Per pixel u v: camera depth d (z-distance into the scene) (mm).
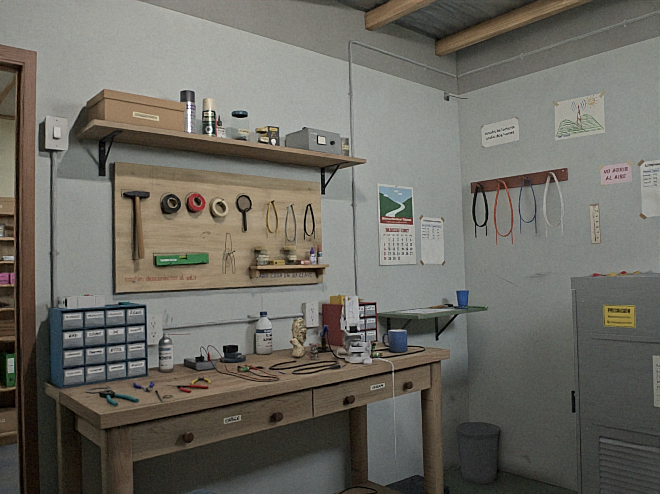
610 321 2256
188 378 1916
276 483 2533
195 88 2366
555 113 3099
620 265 2826
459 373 3475
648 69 2720
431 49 3455
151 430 1565
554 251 3102
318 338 2741
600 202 2907
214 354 2362
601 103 2901
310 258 2638
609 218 2870
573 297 2379
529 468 3198
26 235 1900
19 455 1883
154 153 2230
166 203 2192
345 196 2909
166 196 2201
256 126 2563
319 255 2672
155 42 2254
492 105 3414
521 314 3255
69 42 2027
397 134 3204
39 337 1913
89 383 1837
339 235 2868
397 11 2885
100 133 1980
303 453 2644
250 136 2539
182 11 2338
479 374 3471
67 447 1842
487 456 3126
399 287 3148
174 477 2212
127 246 2109
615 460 2229
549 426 3110
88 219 2046
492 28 3159
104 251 2079
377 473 2961
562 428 3051
